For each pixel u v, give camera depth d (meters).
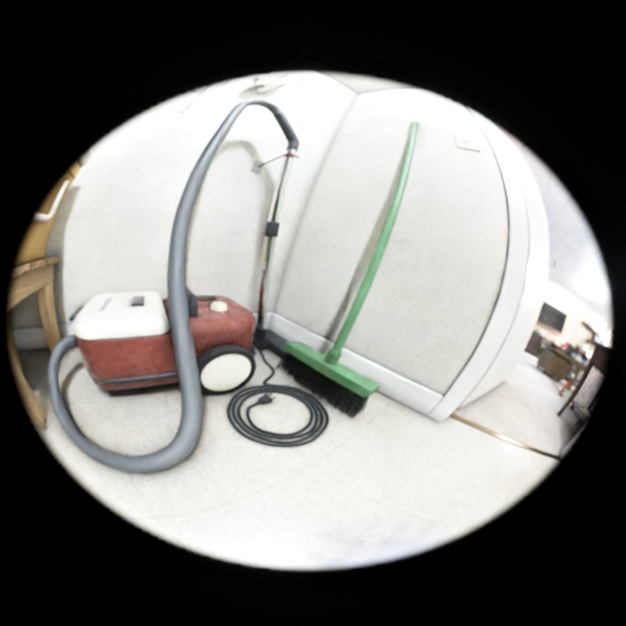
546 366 0.984
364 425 0.381
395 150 0.366
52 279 0.151
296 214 0.689
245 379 0.440
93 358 0.178
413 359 0.476
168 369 0.303
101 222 0.230
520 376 0.837
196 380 0.268
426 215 0.395
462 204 0.310
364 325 0.575
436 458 0.257
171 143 0.194
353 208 0.546
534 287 0.355
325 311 0.670
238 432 0.292
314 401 0.441
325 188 0.607
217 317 0.376
